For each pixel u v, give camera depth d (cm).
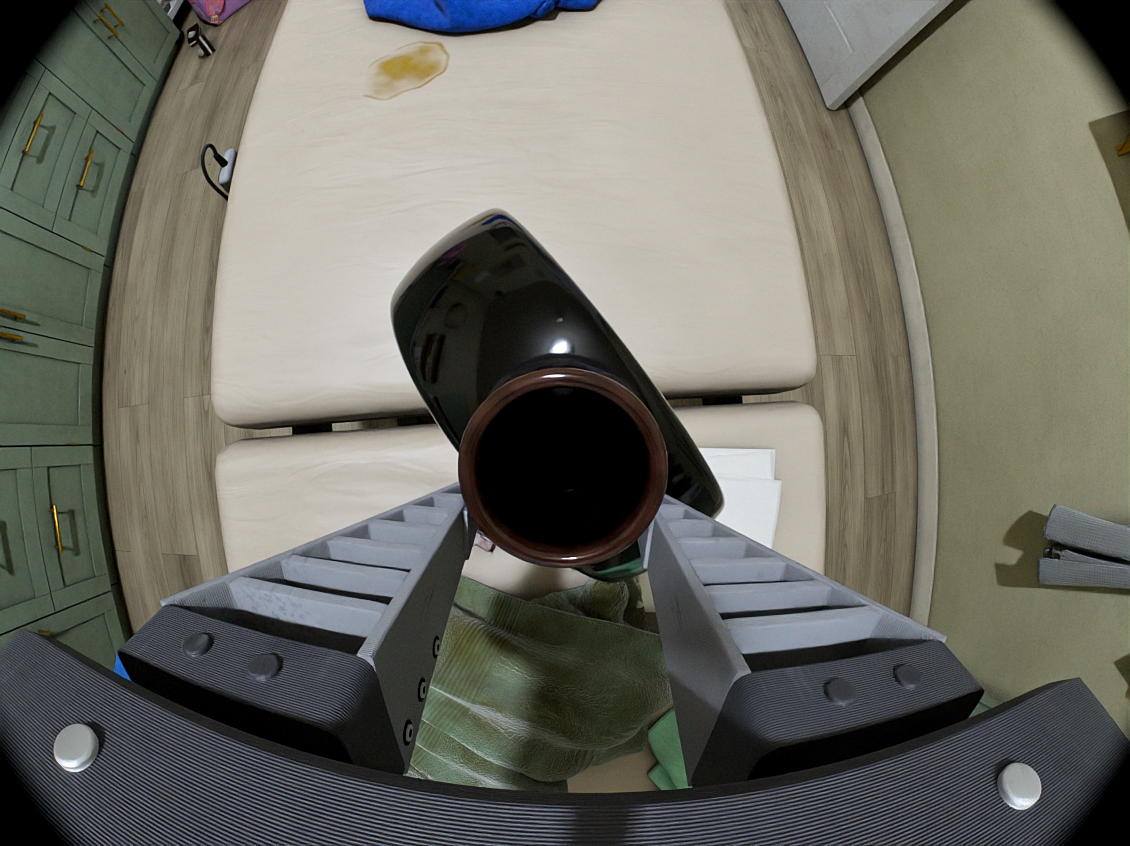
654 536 10.3
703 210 46.4
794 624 6.0
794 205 122.0
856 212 125.4
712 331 46.2
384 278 42.3
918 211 111.0
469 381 13.1
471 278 13.7
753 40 122.9
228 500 40.0
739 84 47.6
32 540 59.3
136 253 97.0
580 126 44.9
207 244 100.9
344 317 41.8
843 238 124.2
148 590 96.9
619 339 13.0
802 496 47.3
